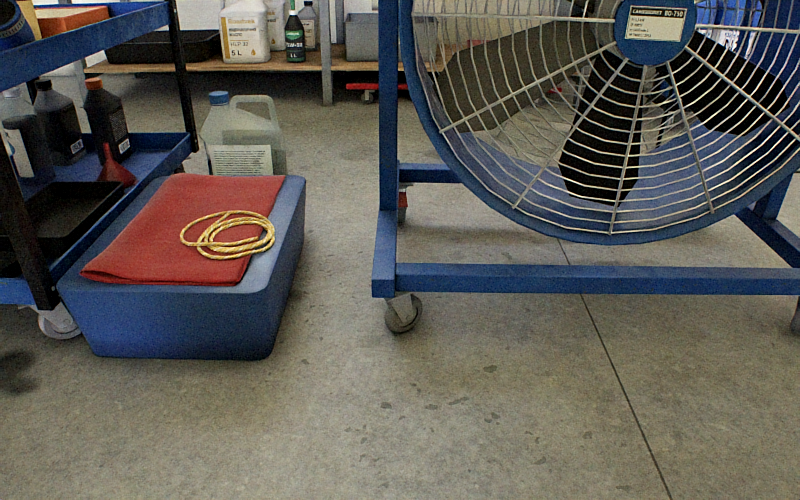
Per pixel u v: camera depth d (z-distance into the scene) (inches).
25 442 31.24
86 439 31.67
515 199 40.51
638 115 38.97
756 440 32.23
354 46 91.80
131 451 31.07
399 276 37.58
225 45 90.69
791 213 60.15
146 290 34.51
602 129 40.70
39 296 34.44
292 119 86.45
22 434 31.75
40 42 33.39
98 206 43.80
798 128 37.41
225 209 44.14
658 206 42.26
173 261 37.21
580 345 40.11
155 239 39.78
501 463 31.02
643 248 52.65
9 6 31.10
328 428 33.12
